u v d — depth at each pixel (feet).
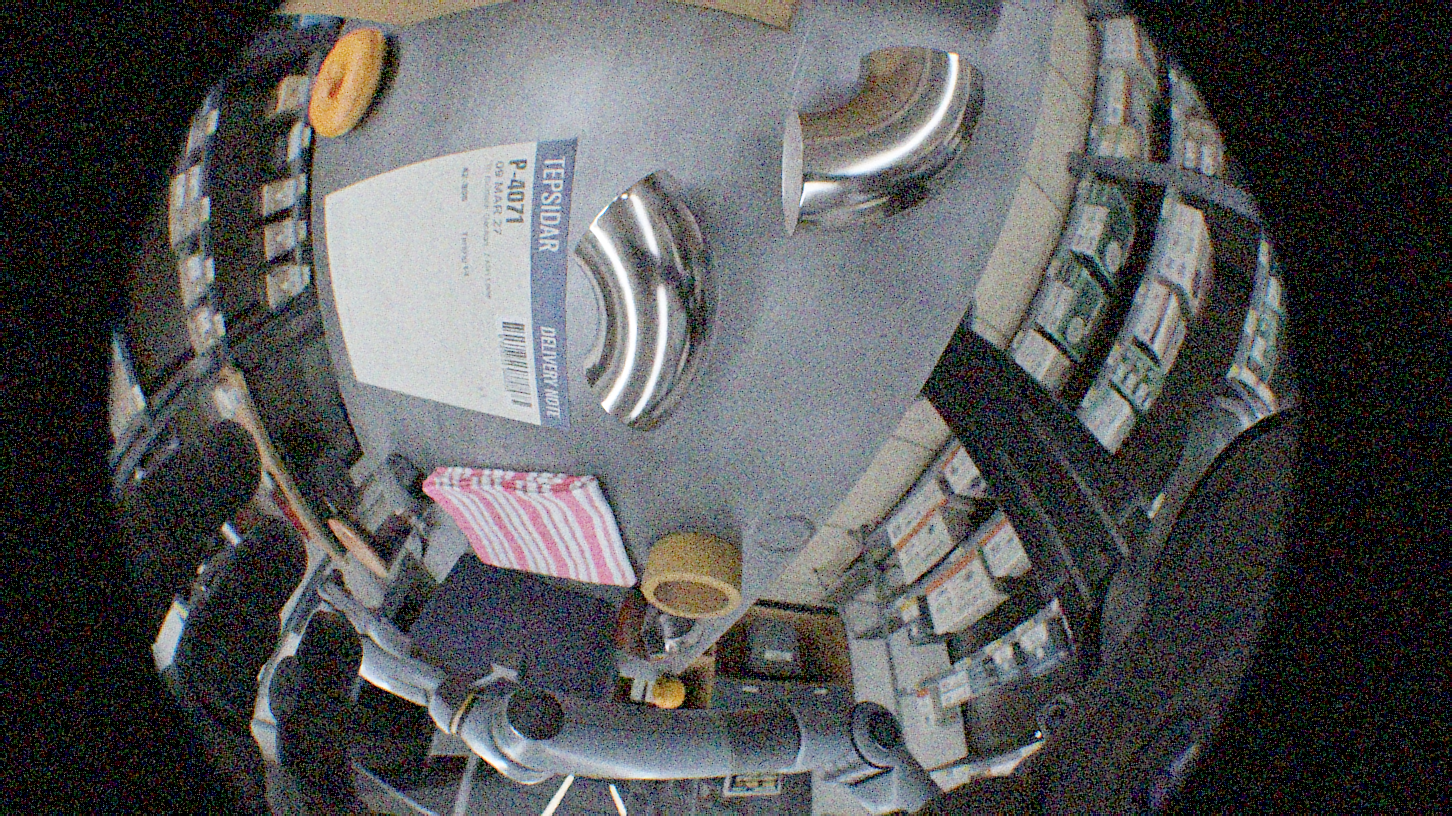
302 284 1.723
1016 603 3.021
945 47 0.252
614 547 1.073
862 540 5.199
